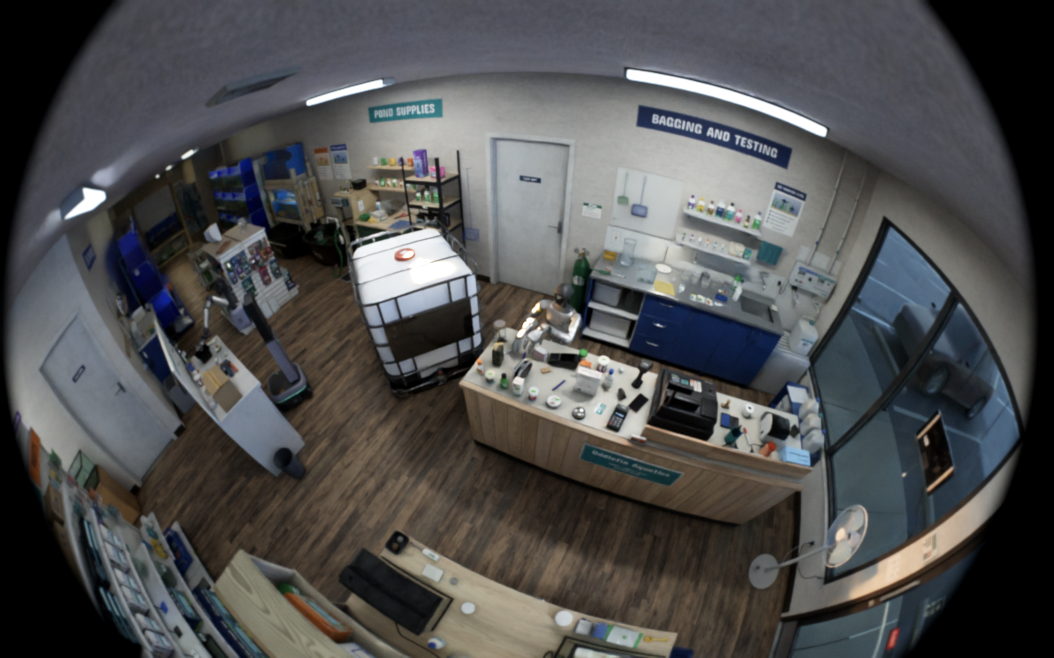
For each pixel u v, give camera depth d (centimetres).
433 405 294.9
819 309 259.0
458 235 424.4
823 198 200.3
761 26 24.6
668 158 259.4
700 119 222.6
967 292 48.0
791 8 14.5
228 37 19.8
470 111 308.9
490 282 450.8
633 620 145.6
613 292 324.7
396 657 51.6
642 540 195.6
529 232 385.5
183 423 230.2
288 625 36.9
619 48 81.1
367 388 305.8
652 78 132.9
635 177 283.8
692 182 262.3
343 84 172.7
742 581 151.2
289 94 132.9
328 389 300.7
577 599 163.3
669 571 172.4
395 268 265.9
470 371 213.6
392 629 90.8
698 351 303.4
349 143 400.8
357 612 94.2
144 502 133.5
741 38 34.4
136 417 161.0
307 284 451.9
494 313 401.0
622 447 179.7
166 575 69.8
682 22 37.2
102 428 108.1
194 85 30.9
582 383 195.5
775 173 215.8
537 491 232.5
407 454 253.7
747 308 292.5
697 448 159.1
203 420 242.4
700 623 132.5
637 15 39.7
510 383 206.6
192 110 51.3
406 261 274.5
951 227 60.1
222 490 189.0
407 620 78.6
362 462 242.7
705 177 253.3
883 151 64.9
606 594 164.6
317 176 472.9
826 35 15.4
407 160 368.0
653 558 182.8
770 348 260.5
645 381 207.2
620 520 210.4
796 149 191.4
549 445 211.3
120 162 43.3
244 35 22.4
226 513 172.9
